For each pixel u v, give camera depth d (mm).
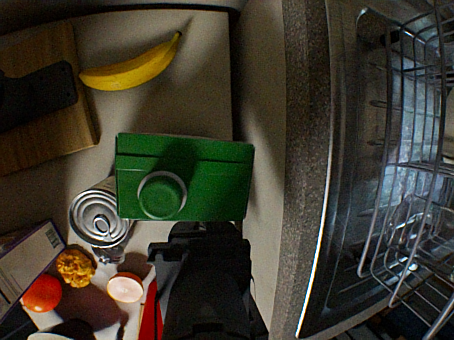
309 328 223
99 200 184
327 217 173
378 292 253
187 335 72
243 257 130
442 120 95
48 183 256
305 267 188
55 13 204
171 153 110
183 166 112
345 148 162
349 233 199
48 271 284
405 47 159
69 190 267
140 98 264
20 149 220
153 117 275
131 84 234
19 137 216
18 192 243
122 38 237
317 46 136
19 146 218
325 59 141
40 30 198
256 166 282
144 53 228
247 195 129
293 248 189
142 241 315
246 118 308
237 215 129
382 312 1311
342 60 140
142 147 105
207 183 119
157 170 109
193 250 129
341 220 181
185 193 116
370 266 193
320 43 136
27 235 203
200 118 292
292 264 192
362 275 188
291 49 158
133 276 299
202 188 119
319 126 153
